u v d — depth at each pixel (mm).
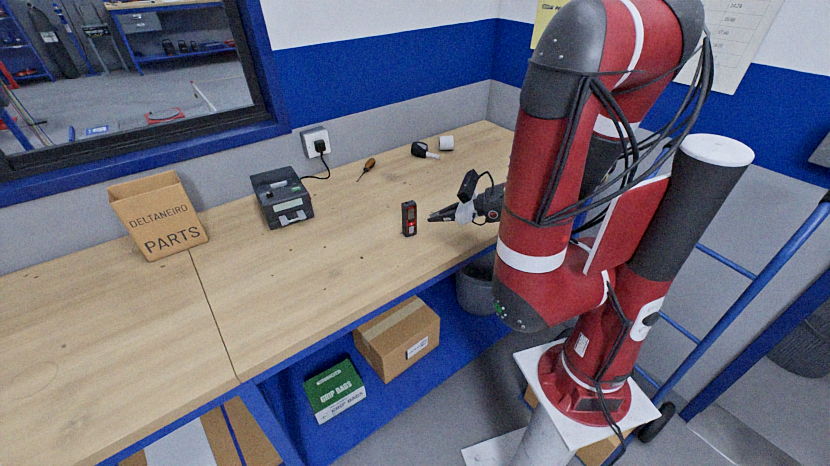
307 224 1127
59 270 973
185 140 1091
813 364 1627
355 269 972
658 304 612
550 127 420
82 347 788
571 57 379
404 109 1470
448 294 1862
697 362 1396
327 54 1174
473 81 1617
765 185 1023
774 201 1021
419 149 1441
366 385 1483
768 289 1115
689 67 1054
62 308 872
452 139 1483
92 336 810
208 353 775
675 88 1106
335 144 1363
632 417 794
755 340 1191
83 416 673
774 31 893
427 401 1602
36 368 750
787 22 870
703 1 974
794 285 1059
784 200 1003
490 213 874
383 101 1391
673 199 499
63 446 633
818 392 1627
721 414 1549
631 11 376
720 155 443
